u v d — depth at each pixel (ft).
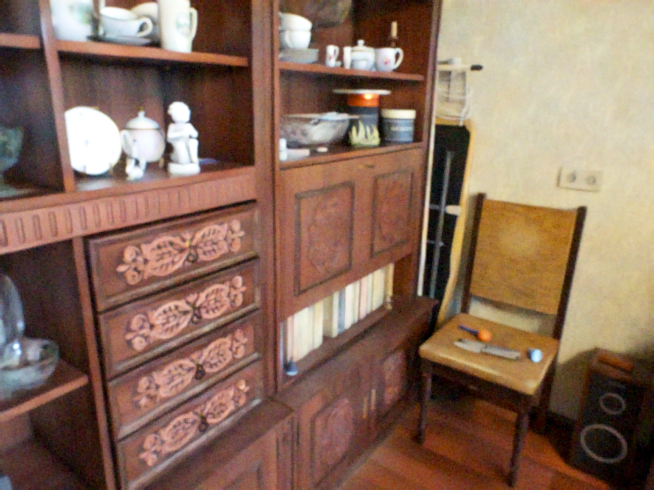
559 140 6.275
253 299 4.220
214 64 3.638
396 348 6.441
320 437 5.263
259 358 4.426
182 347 3.629
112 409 3.230
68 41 2.657
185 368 3.716
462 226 7.186
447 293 7.511
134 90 4.207
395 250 6.358
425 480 6.110
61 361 3.289
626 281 6.192
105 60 3.455
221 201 3.721
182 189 3.403
